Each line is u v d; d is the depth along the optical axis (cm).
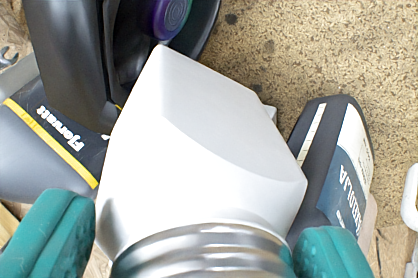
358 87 23.8
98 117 17.9
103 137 24.3
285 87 27.7
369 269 5.4
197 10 23.0
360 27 20.5
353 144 21.5
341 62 23.3
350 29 21.0
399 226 101.7
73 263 5.4
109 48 13.7
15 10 40.3
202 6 22.8
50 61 16.4
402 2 17.5
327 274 5.5
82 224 5.8
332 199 17.8
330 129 21.6
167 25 17.6
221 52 28.6
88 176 22.7
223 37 27.4
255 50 26.7
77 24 13.3
